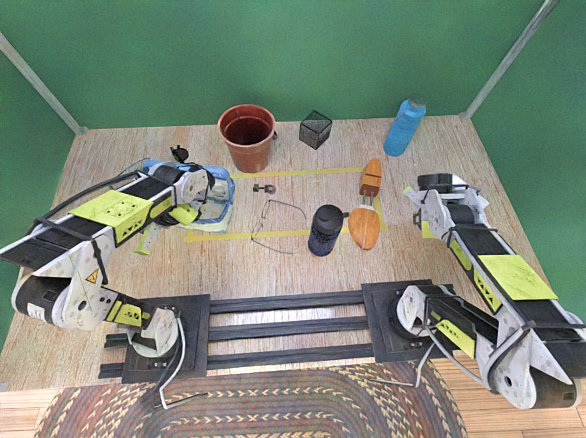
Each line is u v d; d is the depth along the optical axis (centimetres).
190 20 73.8
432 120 108.4
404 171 97.6
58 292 32.5
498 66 92.0
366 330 74.7
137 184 46.9
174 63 83.6
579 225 72.1
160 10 71.3
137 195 44.1
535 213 84.1
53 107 91.5
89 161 97.0
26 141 81.3
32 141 83.4
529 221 86.2
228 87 92.0
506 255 41.7
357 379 138.7
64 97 90.9
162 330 57.8
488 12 77.3
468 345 42.9
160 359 66.2
